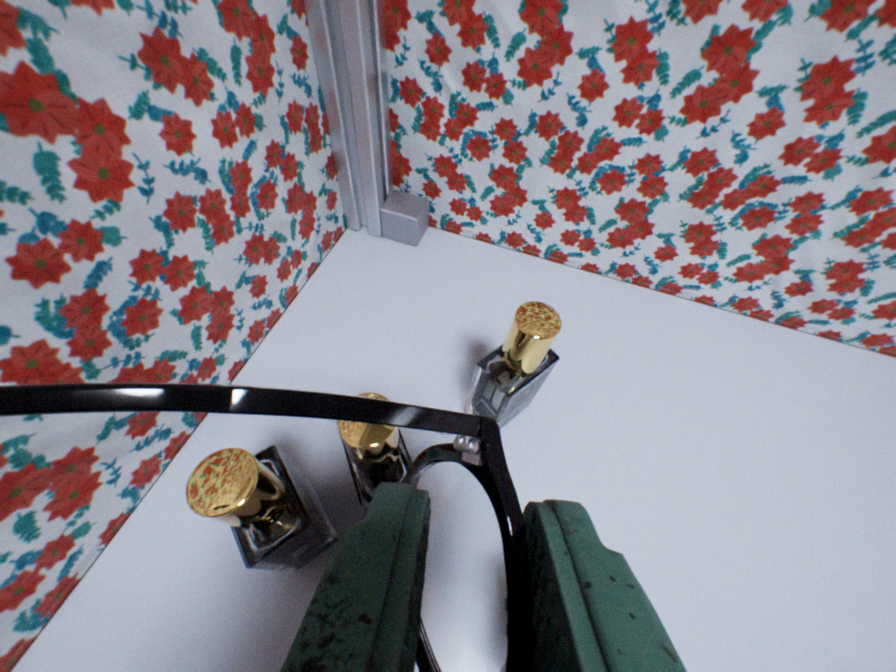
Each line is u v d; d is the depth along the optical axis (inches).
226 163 8.72
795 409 12.35
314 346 12.22
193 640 8.00
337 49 10.43
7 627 7.25
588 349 13.03
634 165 11.49
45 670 7.60
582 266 15.12
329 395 2.37
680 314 14.29
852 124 9.23
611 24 9.14
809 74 8.78
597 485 10.46
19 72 5.09
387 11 10.38
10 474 6.45
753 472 11.04
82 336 6.85
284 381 11.45
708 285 13.99
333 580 2.08
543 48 9.92
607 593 2.12
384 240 15.26
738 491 10.69
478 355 12.53
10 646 7.42
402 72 11.49
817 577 9.64
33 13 5.06
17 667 7.60
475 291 14.11
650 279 14.58
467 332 13.02
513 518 2.61
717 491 10.64
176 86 7.10
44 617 7.91
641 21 8.94
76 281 6.49
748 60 8.90
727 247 12.61
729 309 14.54
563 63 10.04
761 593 9.34
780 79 8.99
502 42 10.10
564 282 14.75
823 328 13.92
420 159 13.62
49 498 7.21
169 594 8.40
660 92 9.88
